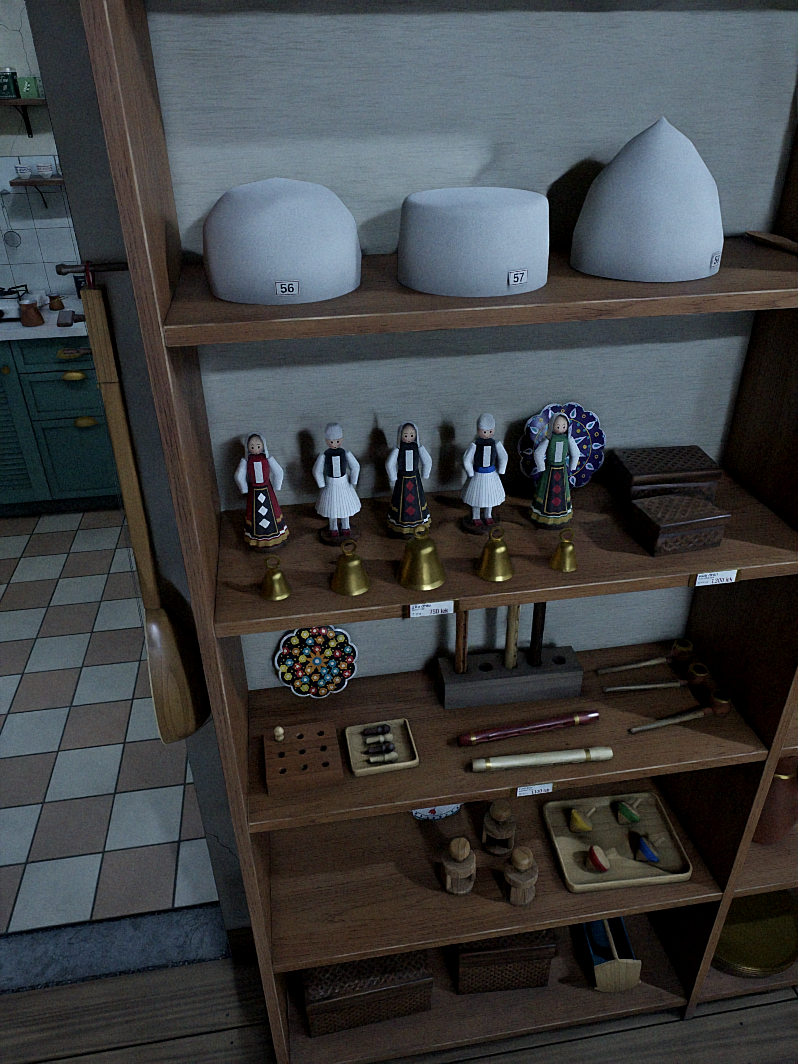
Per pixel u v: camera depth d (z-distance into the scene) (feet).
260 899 4.174
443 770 4.139
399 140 3.308
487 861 5.078
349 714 4.507
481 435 3.601
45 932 6.281
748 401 4.105
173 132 3.162
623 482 4.004
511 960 5.337
